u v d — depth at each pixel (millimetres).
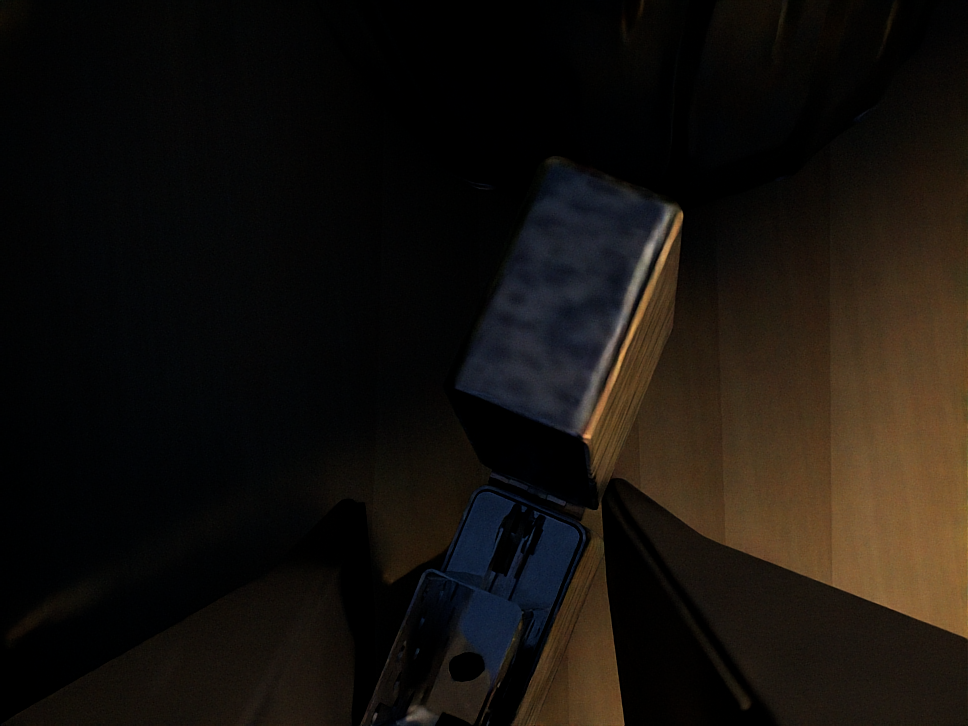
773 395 202
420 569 205
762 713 106
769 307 203
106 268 216
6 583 212
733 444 201
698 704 123
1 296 218
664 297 146
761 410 202
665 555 143
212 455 211
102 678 122
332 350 210
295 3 217
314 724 131
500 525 163
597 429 134
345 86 215
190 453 211
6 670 211
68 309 216
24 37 222
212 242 214
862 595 197
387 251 211
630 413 159
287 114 215
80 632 210
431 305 209
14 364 216
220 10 218
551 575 168
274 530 208
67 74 220
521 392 132
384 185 212
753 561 139
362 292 211
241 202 214
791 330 202
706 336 204
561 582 167
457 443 206
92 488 212
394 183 212
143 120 218
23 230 218
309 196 213
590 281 133
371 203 212
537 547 168
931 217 202
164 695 117
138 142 218
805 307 202
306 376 210
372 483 207
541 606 167
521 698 167
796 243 204
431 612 163
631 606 154
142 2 220
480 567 169
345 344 210
